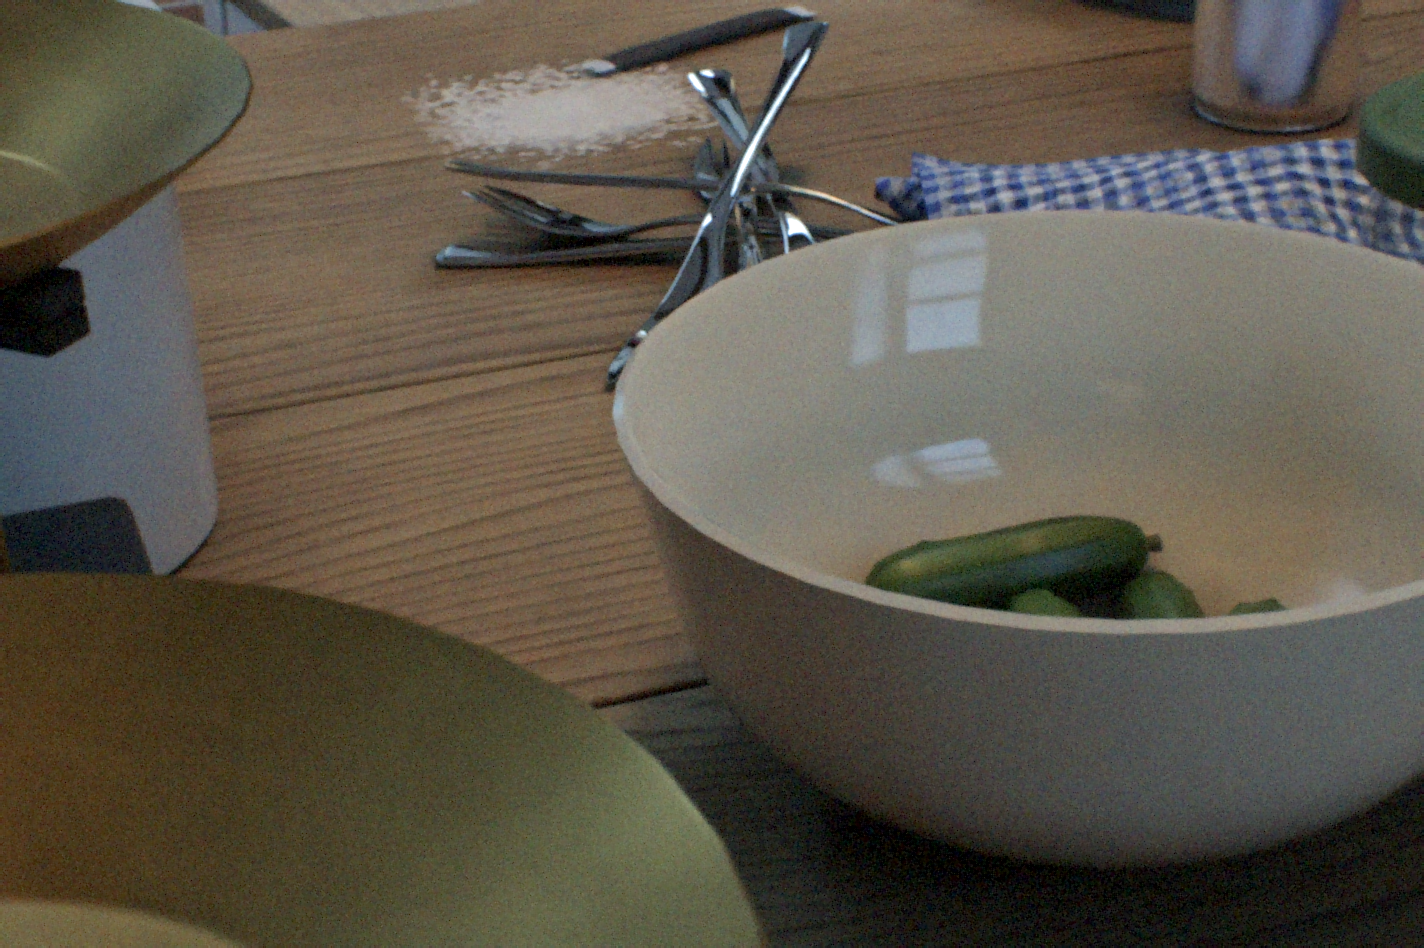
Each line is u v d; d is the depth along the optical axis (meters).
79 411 0.581
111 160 0.475
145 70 0.492
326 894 0.266
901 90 0.932
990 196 0.743
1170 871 0.496
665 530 0.465
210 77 0.475
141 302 0.588
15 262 0.404
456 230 0.820
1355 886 0.489
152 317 0.593
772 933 0.483
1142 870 0.497
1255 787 0.436
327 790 0.273
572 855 0.253
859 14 1.020
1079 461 0.584
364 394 0.710
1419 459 0.538
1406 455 0.541
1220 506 0.572
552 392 0.706
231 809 0.276
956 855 0.503
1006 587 0.548
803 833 0.512
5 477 0.578
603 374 0.716
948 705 0.430
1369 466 0.550
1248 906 0.485
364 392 0.713
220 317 0.762
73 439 0.582
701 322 0.537
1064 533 0.555
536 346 0.735
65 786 0.281
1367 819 0.509
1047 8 1.018
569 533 0.631
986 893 0.492
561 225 0.811
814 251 0.561
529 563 0.618
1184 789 0.434
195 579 0.293
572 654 0.578
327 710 0.279
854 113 0.911
